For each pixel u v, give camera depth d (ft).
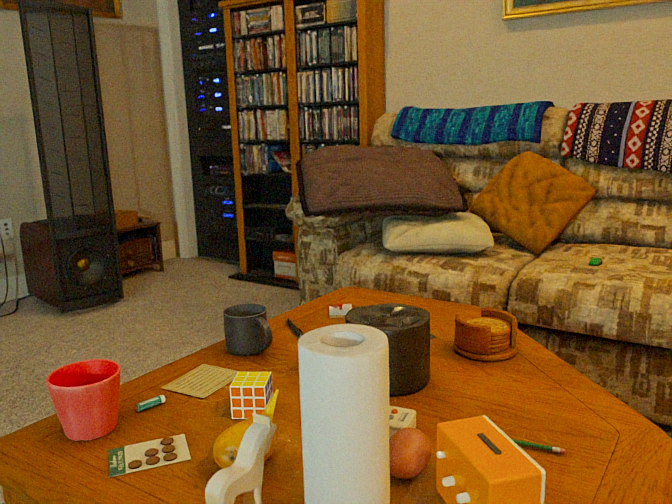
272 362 3.887
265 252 12.265
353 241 8.127
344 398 2.072
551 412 3.135
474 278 6.554
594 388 3.392
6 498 2.978
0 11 10.341
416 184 7.214
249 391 3.115
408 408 3.223
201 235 13.912
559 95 8.632
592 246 7.206
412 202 7.167
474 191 8.396
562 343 6.197
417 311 3.573
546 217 7.152
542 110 7.712
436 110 8.654
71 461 2.807
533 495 2.096
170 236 13.937
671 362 5.639
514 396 3.324
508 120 7.933
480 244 6.976
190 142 13.509
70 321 9.636
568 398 3.283
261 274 11.733
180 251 13.949
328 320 4.664
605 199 7.474
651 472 2.592
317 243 7.973
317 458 2.164
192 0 13.079
